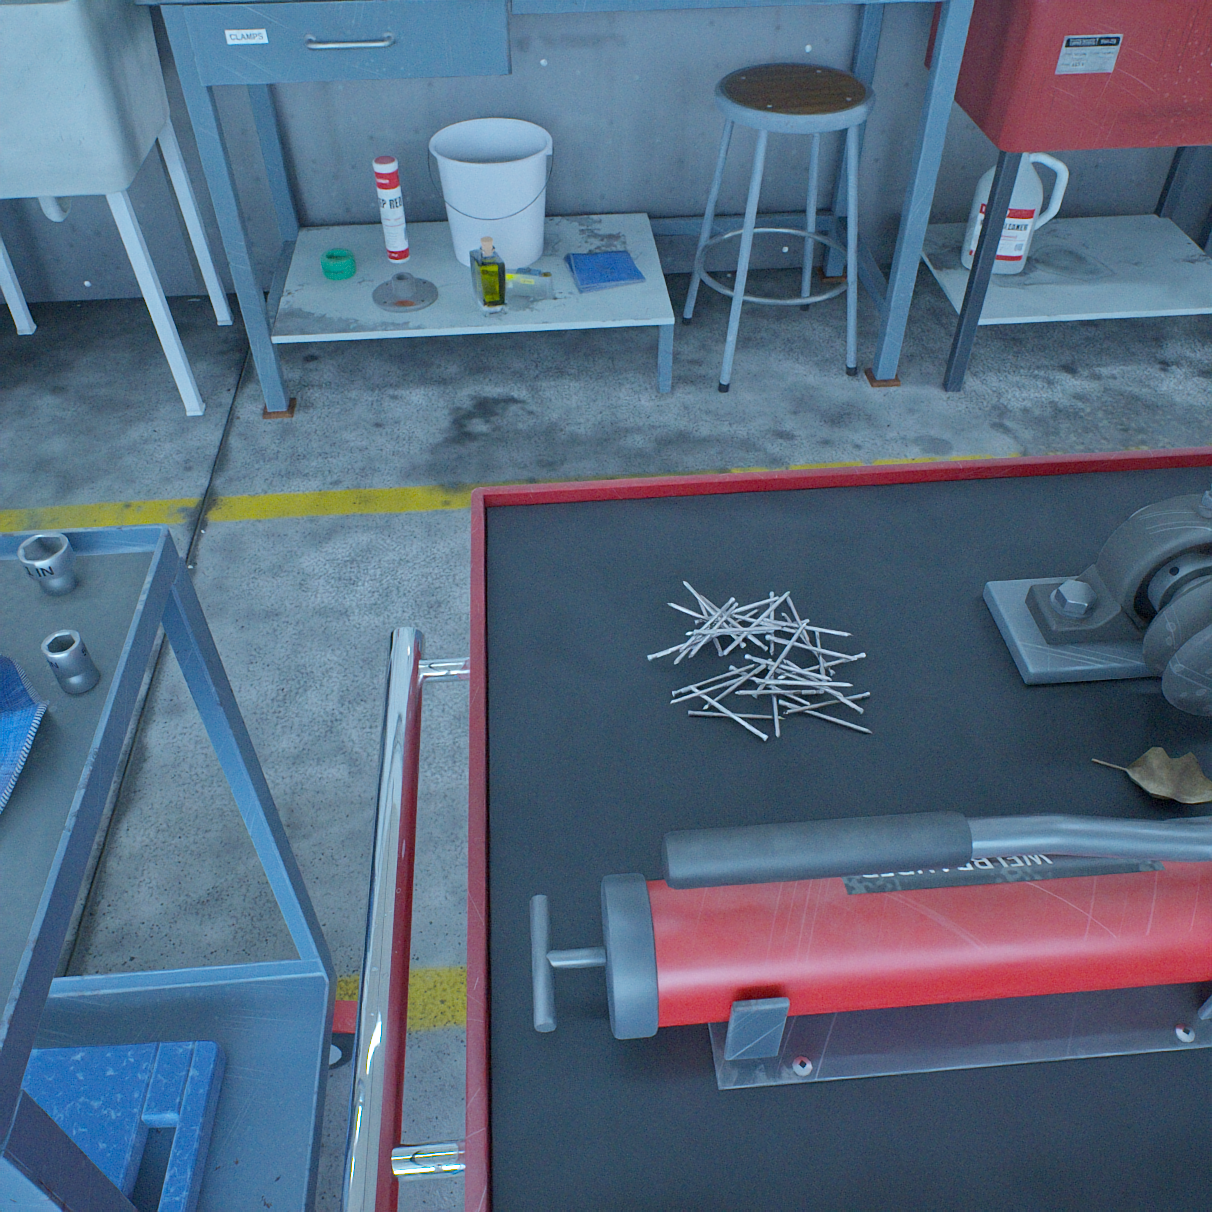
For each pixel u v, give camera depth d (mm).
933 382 2547
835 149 2737
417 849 1632
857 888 427
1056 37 1963
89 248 2756
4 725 666
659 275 2525
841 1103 426
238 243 2176
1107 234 2689
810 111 2143
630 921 414
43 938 584
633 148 2694
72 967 1498
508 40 1959
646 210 2808
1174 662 523
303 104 2557
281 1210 1130
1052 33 1957
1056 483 711
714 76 2590
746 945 413
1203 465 724
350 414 2467
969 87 2232
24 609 789
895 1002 426
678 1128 420
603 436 2398
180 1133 1152
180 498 2249
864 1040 442
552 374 2583
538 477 2293
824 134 2709
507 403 2495
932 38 2411
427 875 1599
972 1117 422
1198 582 551
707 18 2499
